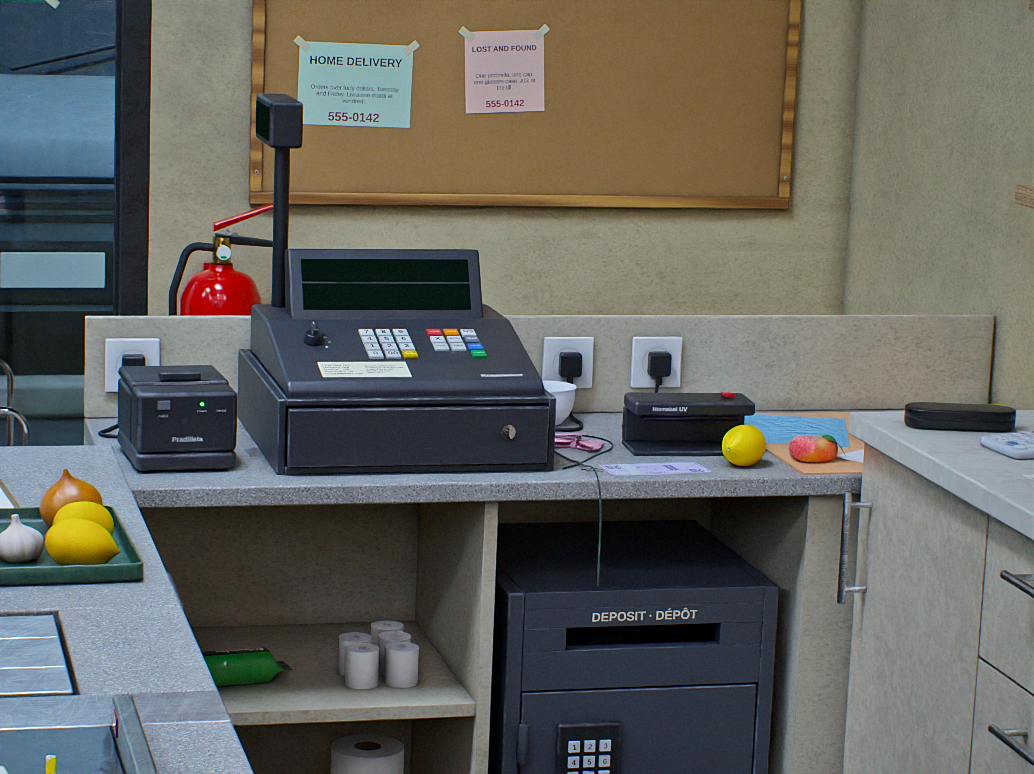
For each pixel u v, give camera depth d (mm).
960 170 4565
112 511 3162
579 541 4169
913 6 4763
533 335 4226
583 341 4238
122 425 3831
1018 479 3445
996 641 3421
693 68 4938
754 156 5001
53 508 3084
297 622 4218
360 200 4824
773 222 5049
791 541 3975
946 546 3577
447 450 3784
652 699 3933
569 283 4973
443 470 3803
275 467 3751
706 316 4293
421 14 4794
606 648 3904
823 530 3917
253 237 4810
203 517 4147
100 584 2913
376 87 4798
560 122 4896
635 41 4901
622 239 4982
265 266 4826
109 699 2511
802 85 5010
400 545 4235
